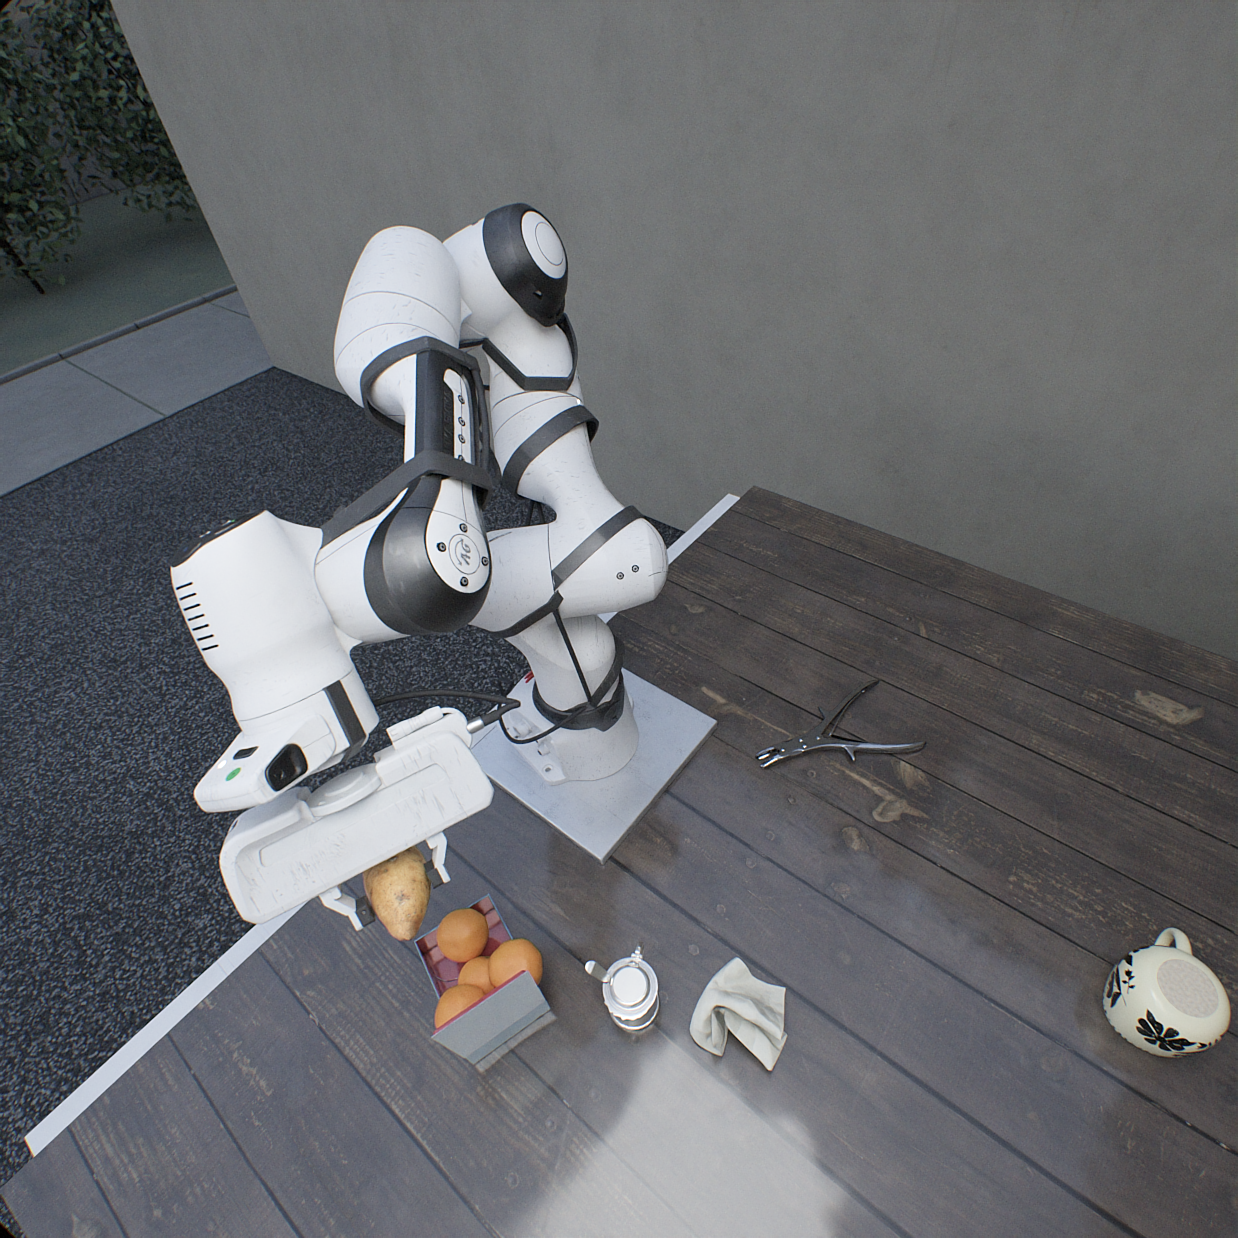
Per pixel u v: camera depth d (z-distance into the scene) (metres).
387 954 0.841
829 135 1.449
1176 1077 0.686
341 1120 0.722
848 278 1.610
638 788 0.958
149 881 1.746
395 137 2.242
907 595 1.200
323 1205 0.672
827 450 1.940
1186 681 1.025
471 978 0.758
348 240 2.749
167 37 2.675
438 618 0.494
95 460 3.350
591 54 1.663
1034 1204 0.628
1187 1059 0.696
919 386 1.661
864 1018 0.750
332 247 2.849
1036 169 1.266
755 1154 0.674
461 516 0.512
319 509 2.874
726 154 1.610
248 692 0.468
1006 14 1.159
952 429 1.674
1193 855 0.842
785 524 1.364
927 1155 0.662
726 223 1.715
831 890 0.852
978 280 1.441
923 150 1.360
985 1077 0.702
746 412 2.038
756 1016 0.718
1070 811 0.897
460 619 0.511
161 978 1.571
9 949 1.645
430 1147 0.700
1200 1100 0.670
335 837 0.513
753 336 1.866
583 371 2.365
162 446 3.390
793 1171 0.663
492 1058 0.753
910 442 1.765
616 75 1.657
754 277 1.758
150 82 2.948
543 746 0.972
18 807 1.938
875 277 1.570
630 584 0.744
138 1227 0.666
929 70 1.275
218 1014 0.806
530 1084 0.733
